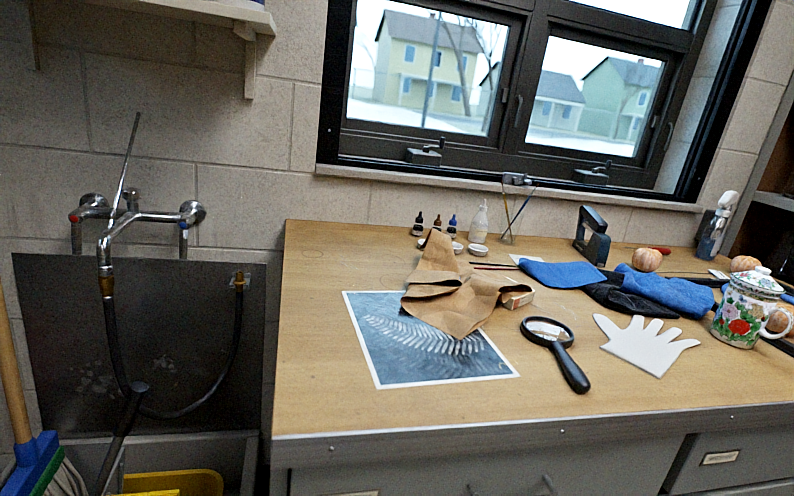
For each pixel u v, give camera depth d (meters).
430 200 1.119
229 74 0.906
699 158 1.289
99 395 1.096
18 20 0.777
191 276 1.039
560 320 0.751
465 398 0.517
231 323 1.108
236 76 0.910
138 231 0.978
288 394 0.478
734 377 0.656
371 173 1.034
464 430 0.475
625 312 0.825
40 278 0.960
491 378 0.562
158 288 1.031
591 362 0.636
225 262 1.046
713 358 0.703
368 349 0.582
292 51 0.918
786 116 1.245
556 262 1.043
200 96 0.908
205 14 0.680
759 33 1.180
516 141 1.322
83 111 0.868
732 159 1.304
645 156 1.488
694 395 0.594
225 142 0.953
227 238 1.032
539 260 1.036
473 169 1.314
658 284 0.897
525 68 1.244
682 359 0.685
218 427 1.216
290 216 1.048
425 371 0.555
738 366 0.691
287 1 0.882
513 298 0.752
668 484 0.661
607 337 0.717
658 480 0.634
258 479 1.299
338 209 1.070
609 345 0.684
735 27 1.200
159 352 1.091
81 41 0.826
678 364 0.668
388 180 1.051
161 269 1.016
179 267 1.024
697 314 0.830
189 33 0.862
